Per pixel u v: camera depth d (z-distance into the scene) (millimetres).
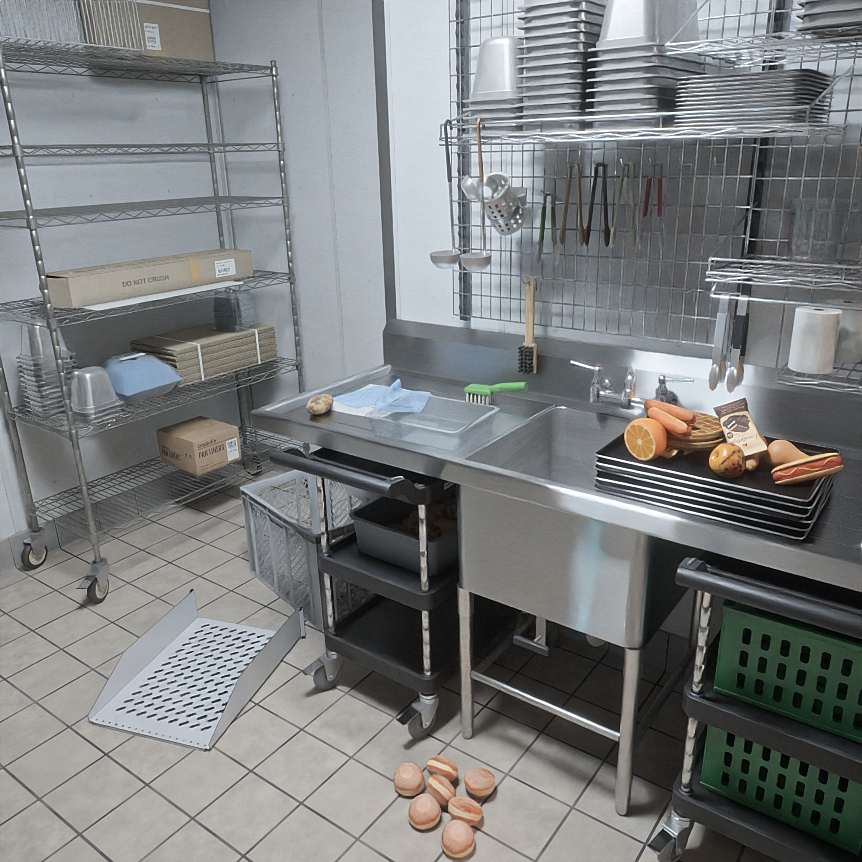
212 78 3741
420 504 2076
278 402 2471
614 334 2330
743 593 1442
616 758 2242
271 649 2624
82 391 2952
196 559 3414
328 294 3731
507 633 2834
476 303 2639
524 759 2247
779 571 1649
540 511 1891
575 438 2460
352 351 3747
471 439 2196
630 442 1798
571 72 1749
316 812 2085
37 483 3404
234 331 3687
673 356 2263
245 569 3321
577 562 1872
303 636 2833
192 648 2778
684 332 2239
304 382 4018
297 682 2600
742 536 1562
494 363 2602
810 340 1748
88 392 2955
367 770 2221
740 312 1694
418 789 2116
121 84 3379
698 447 1765
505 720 2402
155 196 3613
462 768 2220
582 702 2472
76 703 2527
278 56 3482
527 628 2780
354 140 3367
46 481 3436
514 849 1959
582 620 1916
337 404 2529
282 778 2201
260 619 2959
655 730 2346
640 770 2196
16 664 2731
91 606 3075
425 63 2485
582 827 2017
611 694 2504
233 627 2895
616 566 1808
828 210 1896
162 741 2351
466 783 2109
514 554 1983
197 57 3456
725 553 1594
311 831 2026
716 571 1614
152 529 3701
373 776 2199
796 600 1400
